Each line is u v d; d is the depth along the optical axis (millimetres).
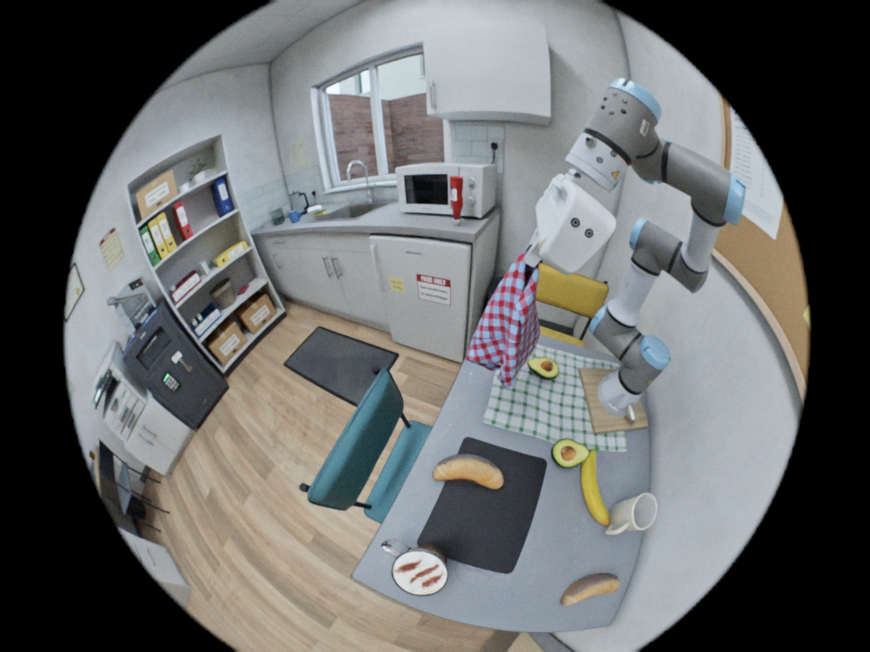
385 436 536
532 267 285
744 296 127
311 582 523
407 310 1337
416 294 1215
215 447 983
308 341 1727
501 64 444
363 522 824
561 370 577
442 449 451
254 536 631
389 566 268
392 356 1584
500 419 492
